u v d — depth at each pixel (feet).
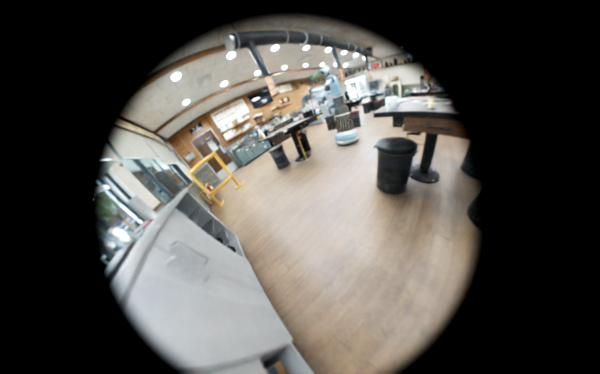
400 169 2.283
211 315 0.831
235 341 0.762
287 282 2.577
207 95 7.191
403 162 2.130
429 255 1.509
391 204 2.712
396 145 2.085
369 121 8.725
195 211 2.724
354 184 3.895
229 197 8.627
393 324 1.163
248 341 0.868
